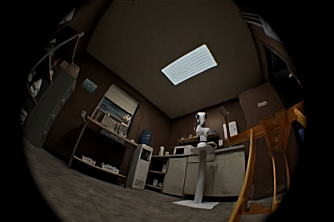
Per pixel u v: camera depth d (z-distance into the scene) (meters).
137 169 1.890
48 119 0.868
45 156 0.643
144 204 0.800
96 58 2.015
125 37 1.574
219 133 2.263
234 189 1.047
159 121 3.285
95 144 1.719
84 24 0.877
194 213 0.657
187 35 1.424
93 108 1.835
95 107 1.874
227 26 1.034
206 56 1.694
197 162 1.766
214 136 2.252
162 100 3.051
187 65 1.975
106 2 0.735
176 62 1.967
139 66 2.187
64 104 1.359
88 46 1.683
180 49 1.701
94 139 1.730
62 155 1.150
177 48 1.695
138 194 1.257
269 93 1.196
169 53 1.819
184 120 3.322
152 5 0.981
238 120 2.041
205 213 0.637
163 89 2.687
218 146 2.119
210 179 1.406
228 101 2.482
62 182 0.418
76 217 0.178
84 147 1.534
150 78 2.448
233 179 1.149
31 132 0.570
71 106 1.475
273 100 1.097
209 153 1.556
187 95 2.704
